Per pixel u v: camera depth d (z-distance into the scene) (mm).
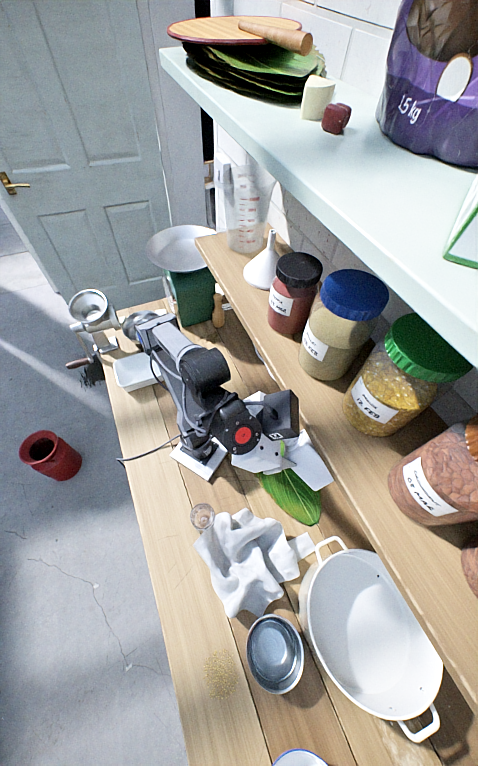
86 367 2164
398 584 377
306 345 494
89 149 1557
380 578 720
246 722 600
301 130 371
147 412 972
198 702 614
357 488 430
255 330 596
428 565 379
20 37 1237
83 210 1775
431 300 214
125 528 1589
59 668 1301
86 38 1282
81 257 1995
